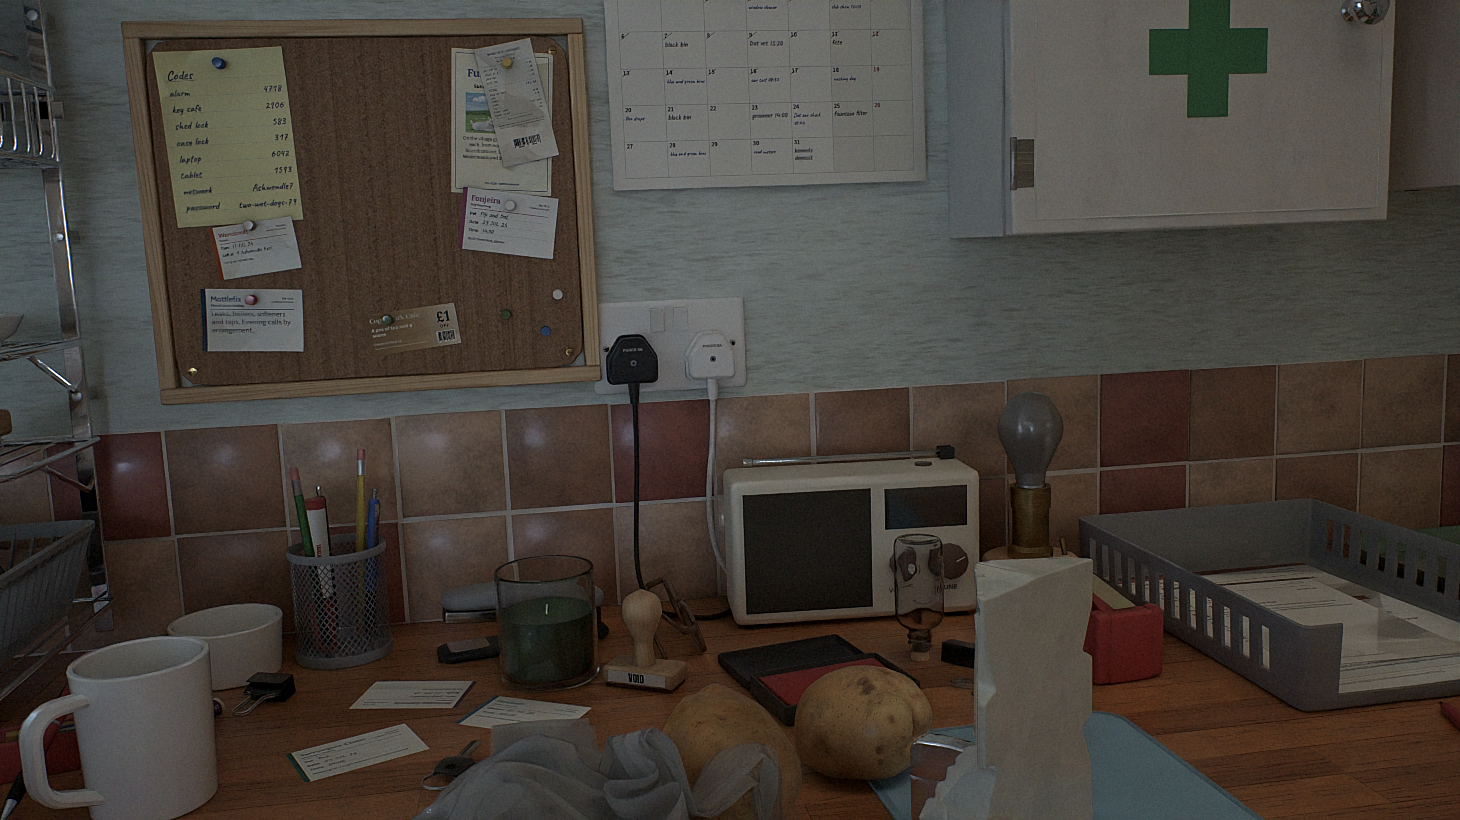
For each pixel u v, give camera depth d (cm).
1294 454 122.6
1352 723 79.8
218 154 100.9
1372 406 122.8
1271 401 120.8
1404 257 122.1
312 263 103.3
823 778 74.7
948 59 110.8
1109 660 87.8
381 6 102.4
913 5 109.6
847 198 111.5
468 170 104.4
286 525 106.6
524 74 104.1
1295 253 119.9
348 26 100.8
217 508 104.9
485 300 106.2
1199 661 92.3
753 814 65.7
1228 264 118.9
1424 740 76.8
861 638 100.6
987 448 116.3
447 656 98.1
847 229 111.9
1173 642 96.7
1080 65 98.0
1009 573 55.2
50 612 93.2
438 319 105.7
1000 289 115.2
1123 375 117.9
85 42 99.0
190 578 105.3
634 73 106.2
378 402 106.8
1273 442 121.7
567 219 106.5
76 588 103.8
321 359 104.5
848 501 102.6
